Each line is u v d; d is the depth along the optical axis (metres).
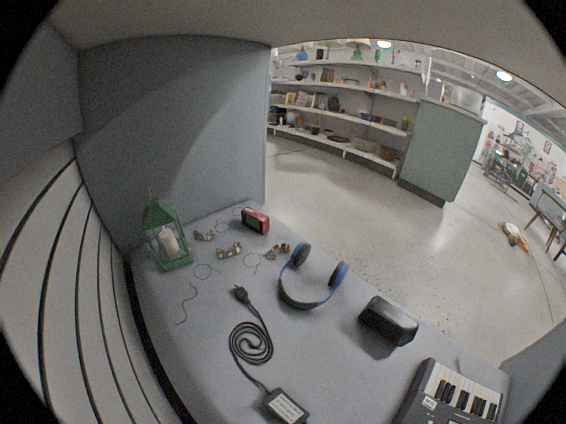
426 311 0.547
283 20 0.288
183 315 0.360
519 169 2.883
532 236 1.027
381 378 0.265
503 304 0.470
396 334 0.316
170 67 0.338
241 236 0.620
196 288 0.432
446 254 0.819
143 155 0.413
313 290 0.470
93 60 0.164
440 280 0.671
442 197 1.229
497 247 0.866
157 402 0.157
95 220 0.336
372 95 1.796
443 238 0.940
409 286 0.657
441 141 1.081
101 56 0.175
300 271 0.522
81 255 0.206
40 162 0.101
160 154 0.454
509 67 0.103
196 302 0.398
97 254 0.285
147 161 0.431
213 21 0.261
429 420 0.127
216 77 0.452
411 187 1.438
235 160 0.673
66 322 0.086
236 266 0.514
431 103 1.013
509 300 0.474
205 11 0.204
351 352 0.327
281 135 2.549
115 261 0.393
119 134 0.329
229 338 0.338
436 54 5.274
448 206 1.330
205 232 0.616
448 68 6.136
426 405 0.160
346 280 0.502
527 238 0.984
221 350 0.311
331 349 0.335
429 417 0.134
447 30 0.139
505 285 0.566
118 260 0.423
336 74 1.976
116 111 0.292
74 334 0.089
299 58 1.963
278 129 2.503
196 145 0.530
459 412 0.111
